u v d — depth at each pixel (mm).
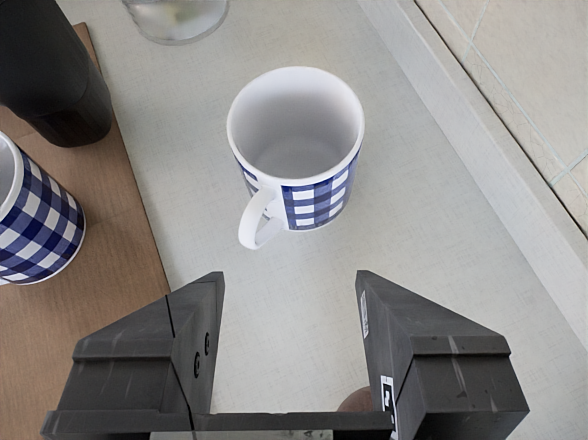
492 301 310
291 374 299
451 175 347
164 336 118
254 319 314
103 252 334
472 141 324
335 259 327
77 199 352
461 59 328
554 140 270
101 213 347
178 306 147
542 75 259
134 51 412
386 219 337
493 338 116
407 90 379
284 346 306
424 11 348
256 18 419
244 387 298
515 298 310
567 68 240
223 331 312
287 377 298
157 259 330
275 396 294
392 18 366
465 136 331
